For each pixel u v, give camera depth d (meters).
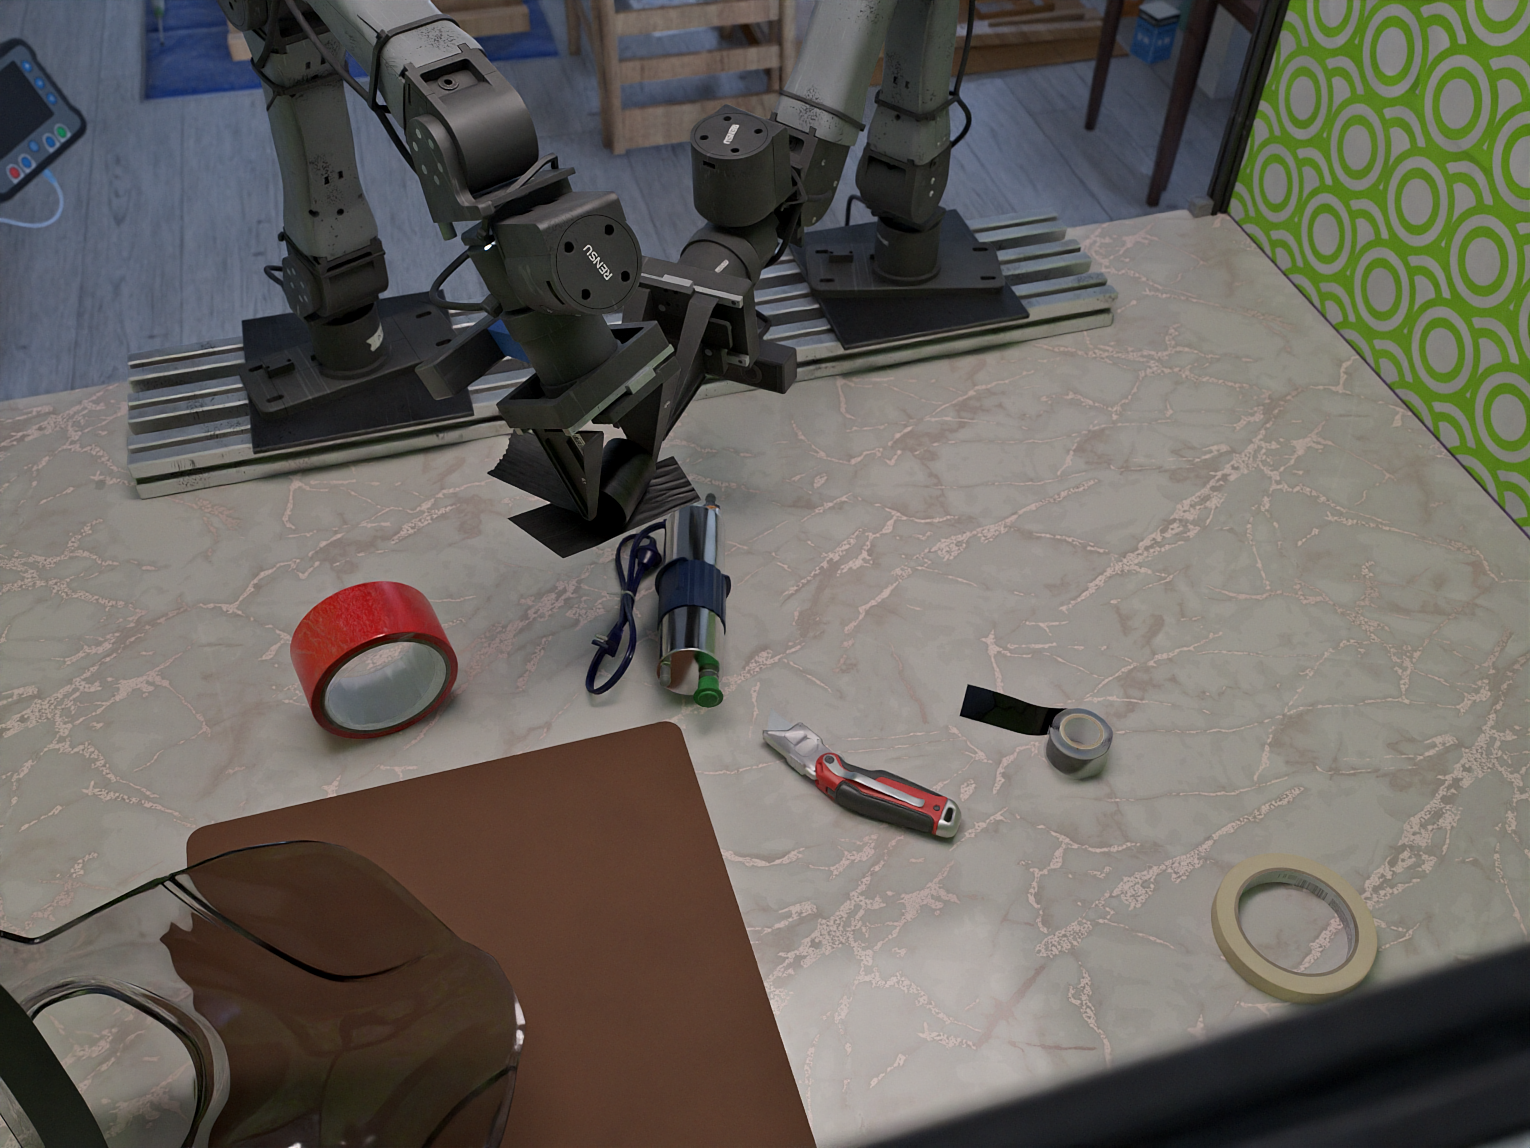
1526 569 1.200
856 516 1.226
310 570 1.170
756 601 1.157
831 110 1.091
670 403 0.977
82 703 1.072
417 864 0.980
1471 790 1.044
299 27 0.996
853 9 1.071
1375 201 1.326
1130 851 1.002
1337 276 1.401
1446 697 1.103
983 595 1.166
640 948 0.940
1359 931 0.946
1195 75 2.958
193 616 1.133
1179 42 3.647
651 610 1.148
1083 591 1.172
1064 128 3.341
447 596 1.154
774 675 1.104
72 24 3.590
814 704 1.086
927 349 1.367
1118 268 1.487
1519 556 1.210
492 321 0.959
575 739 1.059
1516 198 1.162
